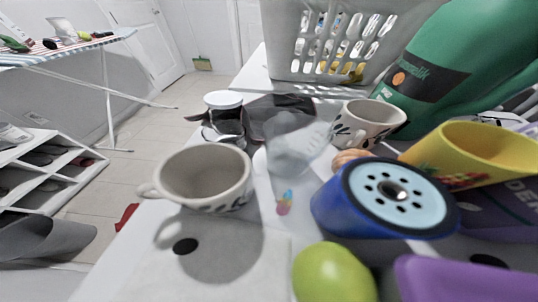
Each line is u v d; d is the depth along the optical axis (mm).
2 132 821
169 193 139
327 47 571
